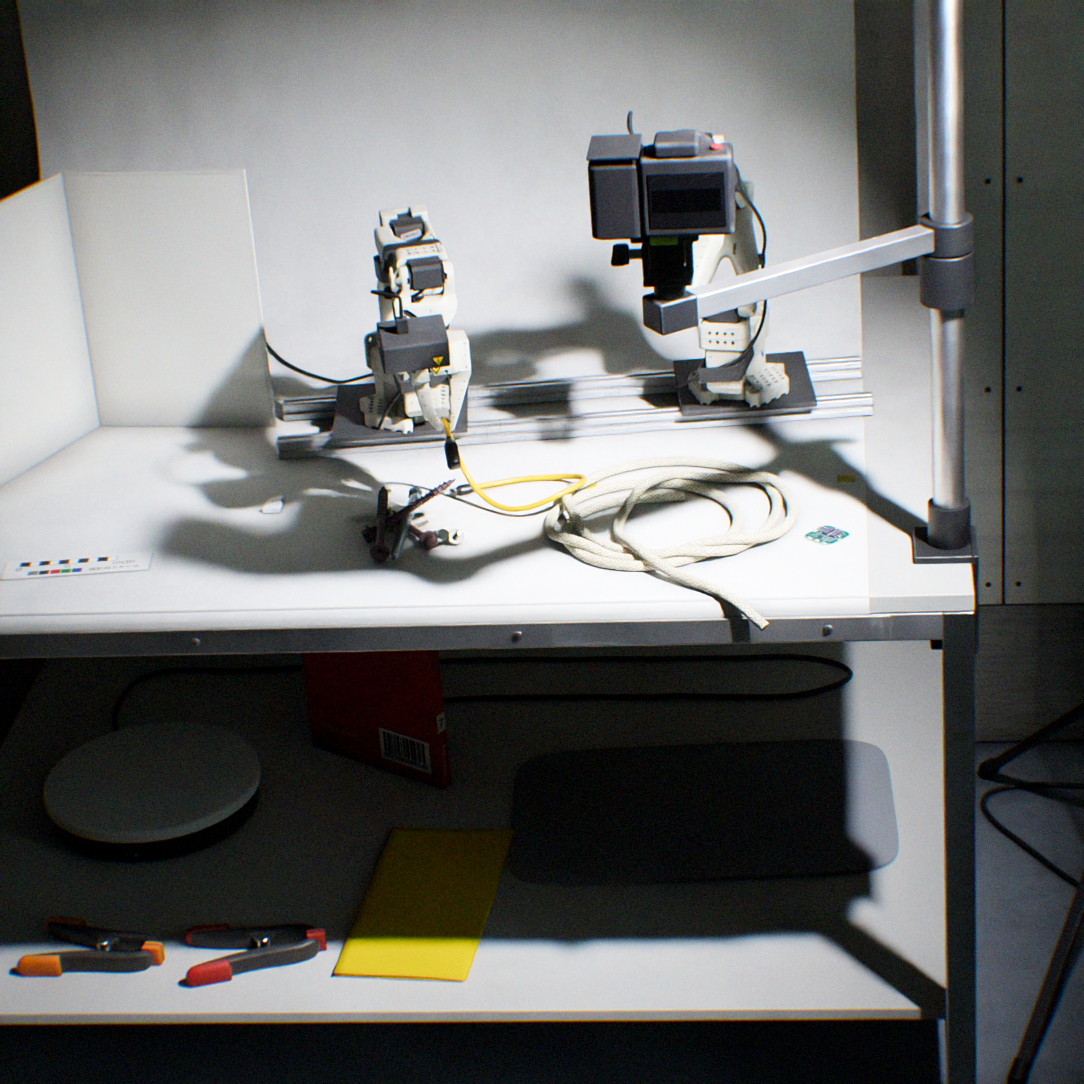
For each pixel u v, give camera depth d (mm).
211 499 3001
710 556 2797
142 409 3182
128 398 3179
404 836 3308
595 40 3353
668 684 3608
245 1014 3026
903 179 3472
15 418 3071
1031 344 3552
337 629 2760
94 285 3123
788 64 3346
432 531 2849
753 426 3074
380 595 2770
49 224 3066
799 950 3056
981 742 3817
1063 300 3523
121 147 3458
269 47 3392
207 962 3076
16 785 3493
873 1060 3202
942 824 3264
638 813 3320
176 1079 3261
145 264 3101
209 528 2937
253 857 3304
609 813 3325
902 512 2861
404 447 3080
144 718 3624
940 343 2672
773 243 3365
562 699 3590
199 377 3151
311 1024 3340
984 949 3382
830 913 3116
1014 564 3689
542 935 3116
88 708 3658
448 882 3217
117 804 3336
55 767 3425
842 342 3262
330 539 2892
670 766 3412
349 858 3287
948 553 2753
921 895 3135
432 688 3351
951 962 2878
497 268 3393
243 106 3427
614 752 3451
